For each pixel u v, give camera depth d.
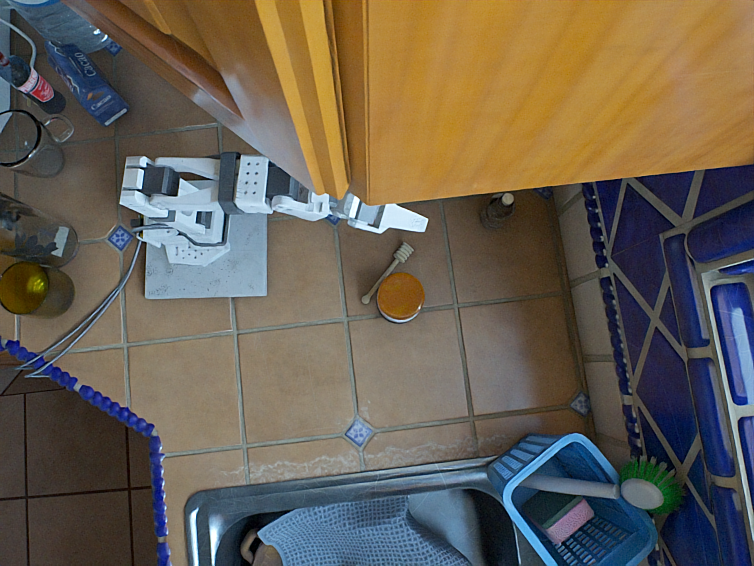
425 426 0.764
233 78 0.230
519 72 0.202
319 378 0.773
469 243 0.803
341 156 0.275
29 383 1.678
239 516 0.741
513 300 0.792
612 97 0.232
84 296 0.792
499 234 0.805
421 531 0.820
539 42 0.183
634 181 0.575
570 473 0.720
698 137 0.293
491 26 0.170
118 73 0.848
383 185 0.314
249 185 0.514
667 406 0.556
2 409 1.665
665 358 0.550
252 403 0.768
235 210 0.529
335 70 0.198
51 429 1.655
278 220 0.812
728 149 0.319
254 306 0.789
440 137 0.254
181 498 0.747
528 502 0.728
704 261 0.466
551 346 0.779
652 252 0.553
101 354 0.779
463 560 0.808
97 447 1.647
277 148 0.288
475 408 0.766
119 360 0.778
